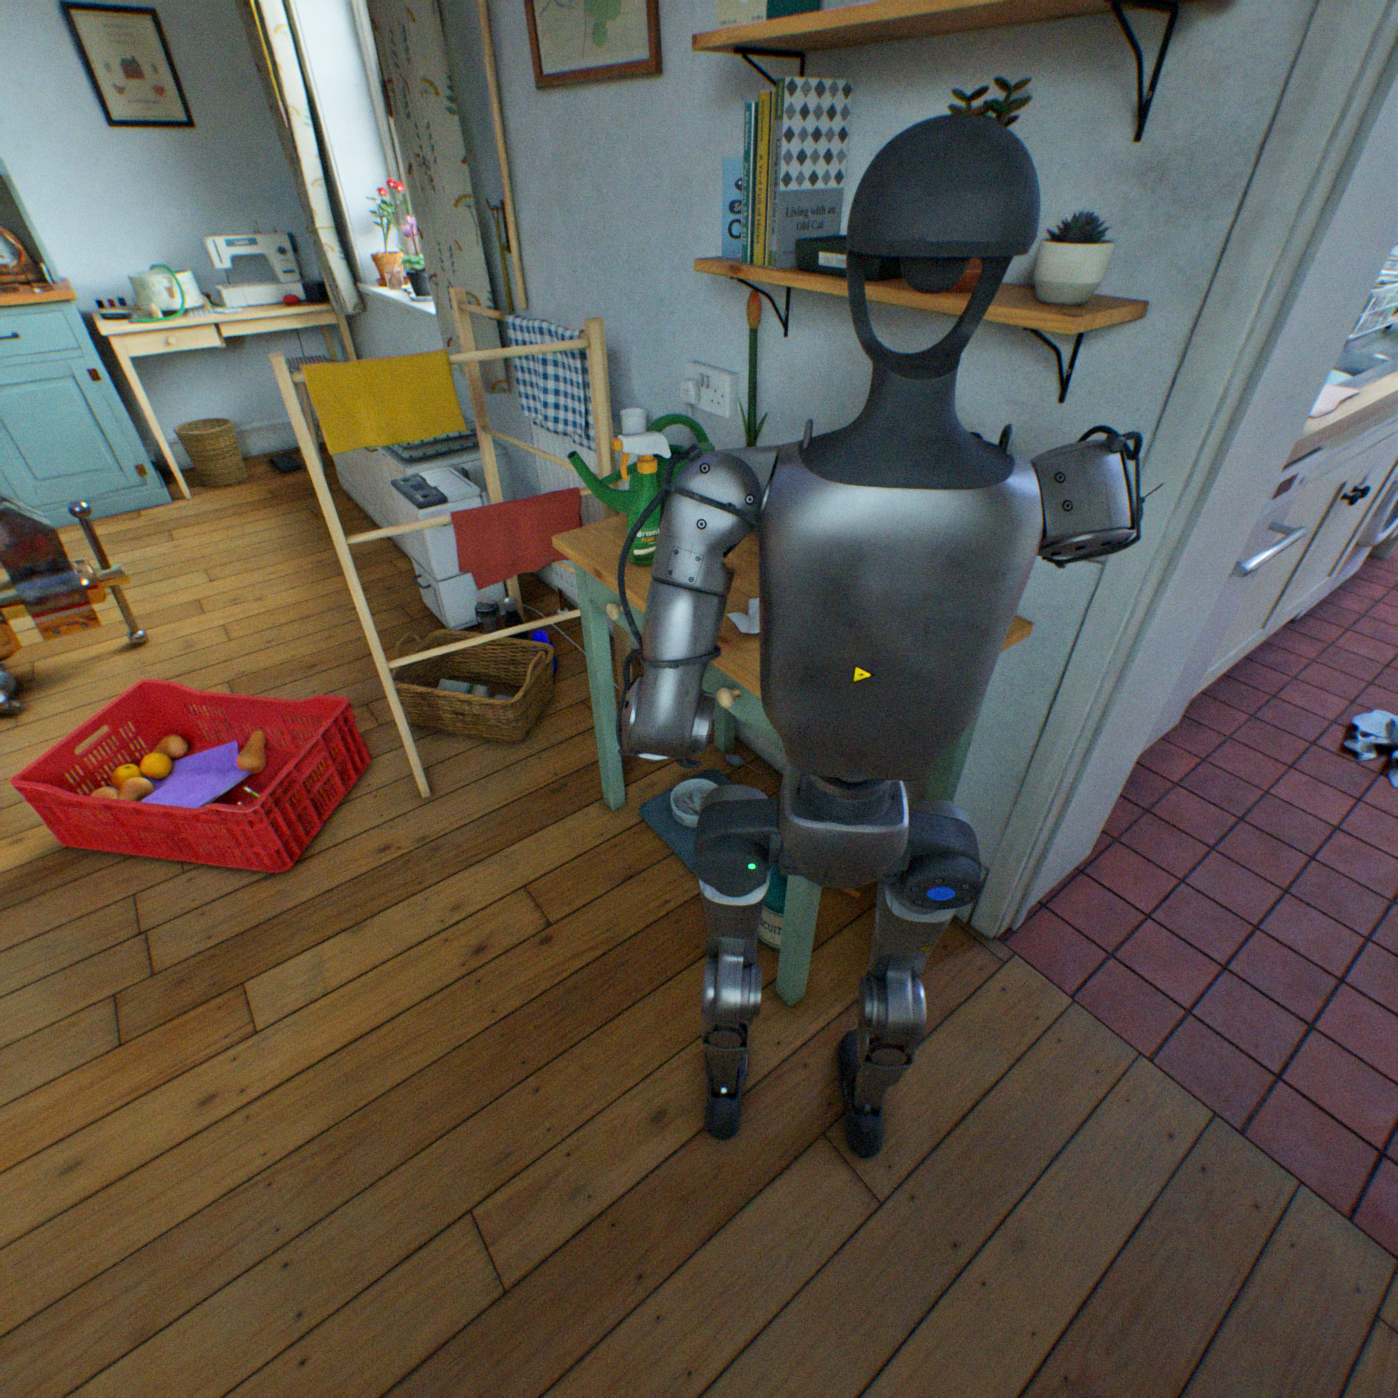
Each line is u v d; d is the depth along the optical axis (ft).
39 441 9.808
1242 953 4.763
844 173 3.583
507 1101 4.058
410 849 5.527
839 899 5.128
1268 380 2.884
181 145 10.378
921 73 3.149
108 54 9.530
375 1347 3.229
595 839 5.592
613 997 4.551
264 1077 4.174
